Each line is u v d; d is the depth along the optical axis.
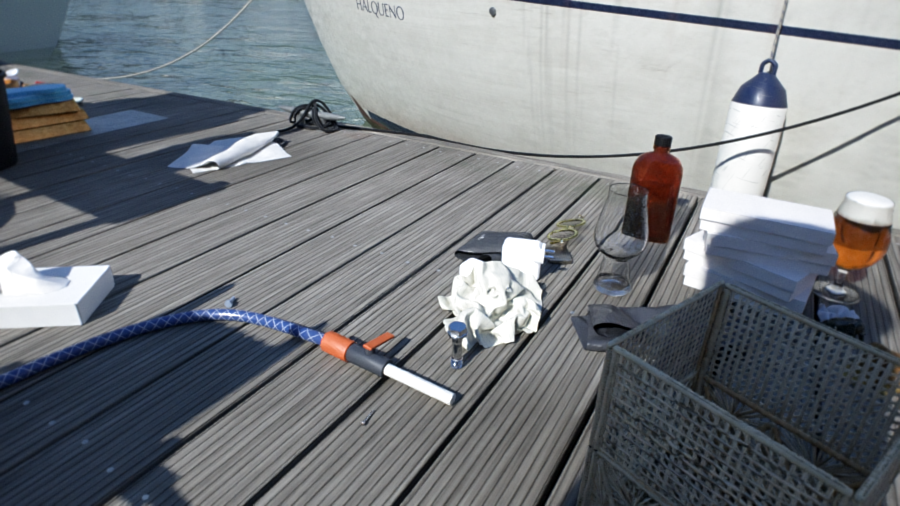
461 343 0.719
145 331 0.785
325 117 1.779
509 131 2.419
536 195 1.319
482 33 2.205
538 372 0.734
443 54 2.465
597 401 0.482
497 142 2.551
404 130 3.344
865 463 0.479
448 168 1.505
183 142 1.663
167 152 1.579
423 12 2.439
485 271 0.838
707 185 1.845
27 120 1.650
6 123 1.403
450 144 1.691
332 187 1.340
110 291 0.892
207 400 0.672
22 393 0.673
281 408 0.664
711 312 0.564
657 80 1.757
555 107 2.116
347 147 1.644
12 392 0.675
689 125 1.762
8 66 2.947
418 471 0.587
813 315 0.870
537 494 0.560
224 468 0.581
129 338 0.781
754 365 0.545
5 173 1.396
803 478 0.346
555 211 1.233
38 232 1.086
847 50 1.388
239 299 0.881
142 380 0.702
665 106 1.784
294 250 1.038
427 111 2.884
